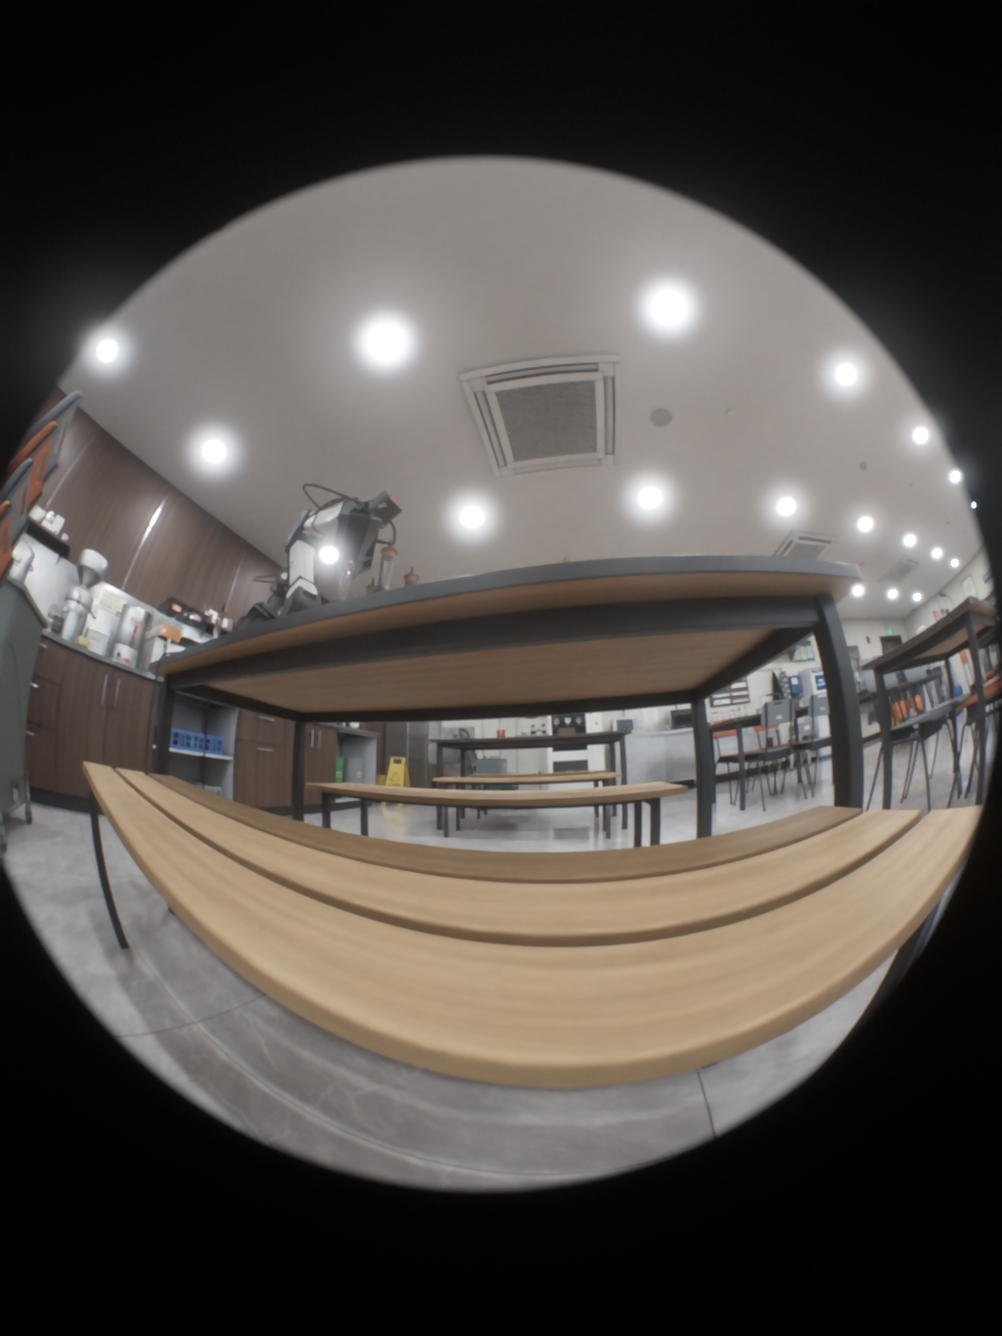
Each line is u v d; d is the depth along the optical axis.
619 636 0.364
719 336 0.719
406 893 0.207
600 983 0.089
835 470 1.173
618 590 0.337
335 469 1.962
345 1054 0.223
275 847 0.268
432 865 0.284
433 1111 0.123
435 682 0.724
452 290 0.774
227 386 0.987
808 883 0.100
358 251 0.420
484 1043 0.058
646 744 3.957
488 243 0.474
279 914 0.134
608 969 0.099
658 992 0.072
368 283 0.651
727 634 0.441
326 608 0.403
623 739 2.258
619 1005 0.071
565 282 0.689
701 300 0.530
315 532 0.757
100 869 0.216
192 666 0.574
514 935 0.150
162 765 0.565
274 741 2.264
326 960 0.101
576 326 0.964
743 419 1.239
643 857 0.262
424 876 0.250
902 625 2.836
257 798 1.983
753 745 3.573
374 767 3.736
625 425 1.605
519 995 0.088
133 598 1.379
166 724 0.601
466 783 2.355
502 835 2.221
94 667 0.823
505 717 0.984
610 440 1.726
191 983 0.222
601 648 0.519
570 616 0.375
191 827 0.248
